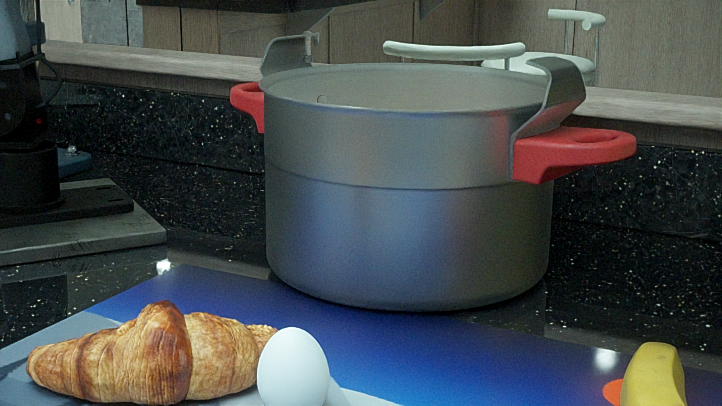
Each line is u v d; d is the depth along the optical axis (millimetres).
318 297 789
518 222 773
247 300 793
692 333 743
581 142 751
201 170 1194
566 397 639
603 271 869
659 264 888
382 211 742
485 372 673
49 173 944
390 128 724
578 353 703
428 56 2449
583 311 782
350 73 940
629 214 979
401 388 649
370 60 3226
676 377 603
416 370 675
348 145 737
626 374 606
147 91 1226
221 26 2486
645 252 919
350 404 628
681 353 709
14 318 760
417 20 3480
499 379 663
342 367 678
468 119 726
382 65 950
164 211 1032
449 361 689
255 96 902
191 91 1220
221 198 1080
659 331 746
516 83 903
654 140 972
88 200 979
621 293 820
